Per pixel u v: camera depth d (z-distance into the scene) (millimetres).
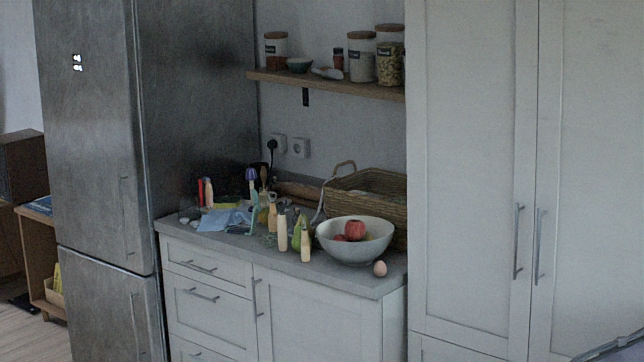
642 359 2289
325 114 3963
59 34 3856
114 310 4063
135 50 3656
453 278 3117
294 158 4136
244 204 3968
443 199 3069
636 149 2593
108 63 3685
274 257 3428
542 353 2946
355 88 3576
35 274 5054
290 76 3792
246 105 4110
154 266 3908
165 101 3790
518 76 2776
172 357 4002
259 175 4087
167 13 3720
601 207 2707
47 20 3891
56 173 4106
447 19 2897
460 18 2866
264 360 3620
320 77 3755
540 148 2785
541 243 2858
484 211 2977
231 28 3973
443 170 3042
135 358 4049
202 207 3942
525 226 2882
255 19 4090
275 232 3659
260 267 3508
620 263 2706
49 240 5086
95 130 3842
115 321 4079
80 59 3797
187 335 3896
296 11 3931
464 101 2929
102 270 4048
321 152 4027
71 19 3779
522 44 2741
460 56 2899
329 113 3948
